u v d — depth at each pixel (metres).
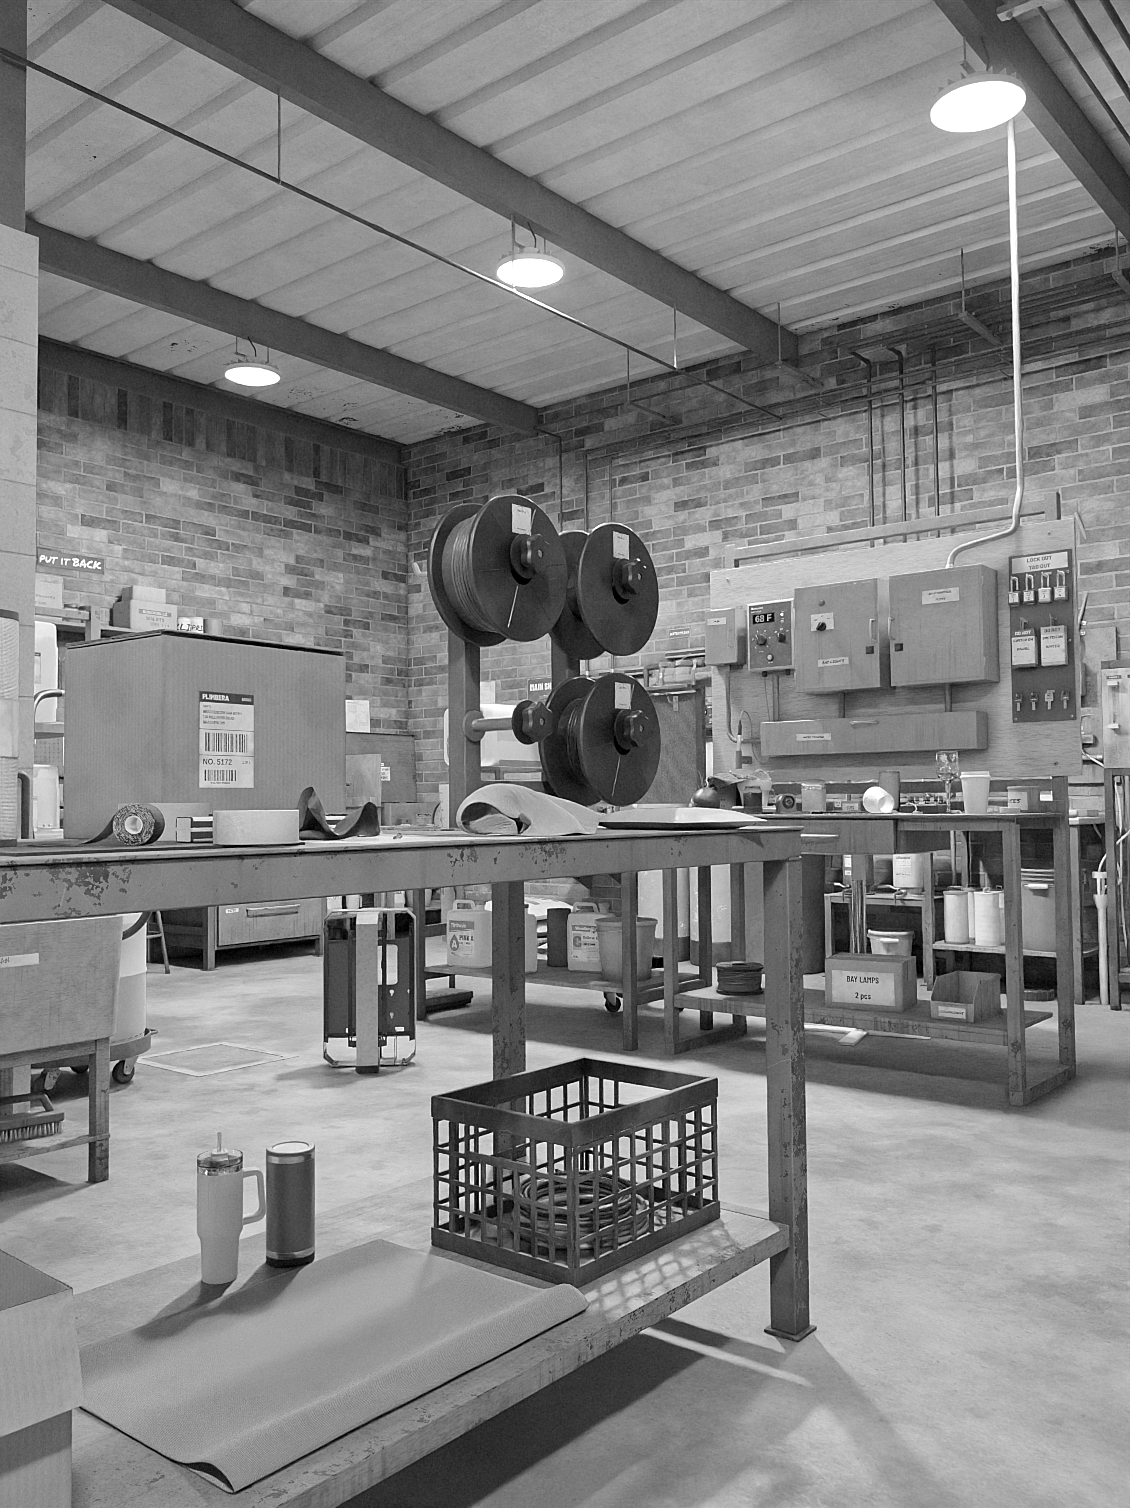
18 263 3.518
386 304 6.498
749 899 6.536
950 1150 3.174
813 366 6.924
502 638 2.085
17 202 3.523
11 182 3.511
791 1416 1.808
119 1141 3.334
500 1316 1.653
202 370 7.457
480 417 7.838
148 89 4.533
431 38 4.247
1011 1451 1.705
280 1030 4.964
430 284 6.254
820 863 6.515
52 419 6.909
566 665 2.255
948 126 4.155
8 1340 1.106
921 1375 1.933
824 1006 4.131
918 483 6.508
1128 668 5.249
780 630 4.597
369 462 8.737
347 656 8.516
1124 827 5.809
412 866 1.424
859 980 4.070
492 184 5.013
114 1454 1.358
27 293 3.536
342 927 8.397
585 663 7.702
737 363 7.243
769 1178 2.106
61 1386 1.127
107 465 7.160
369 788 8.043
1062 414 6.045
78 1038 2.924
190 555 7.571
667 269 5.984
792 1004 2.096
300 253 5.889
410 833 1.819
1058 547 4.034
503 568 1.962
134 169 5.100
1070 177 5.238
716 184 5.269
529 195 5.193
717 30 4.218
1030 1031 4.792
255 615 7.931
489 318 6.699
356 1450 1.362
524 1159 2.489
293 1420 1.373
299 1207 1.909
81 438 7.040
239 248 5.833
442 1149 1.984
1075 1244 2.496
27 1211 2.762
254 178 5.182
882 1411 1.821
